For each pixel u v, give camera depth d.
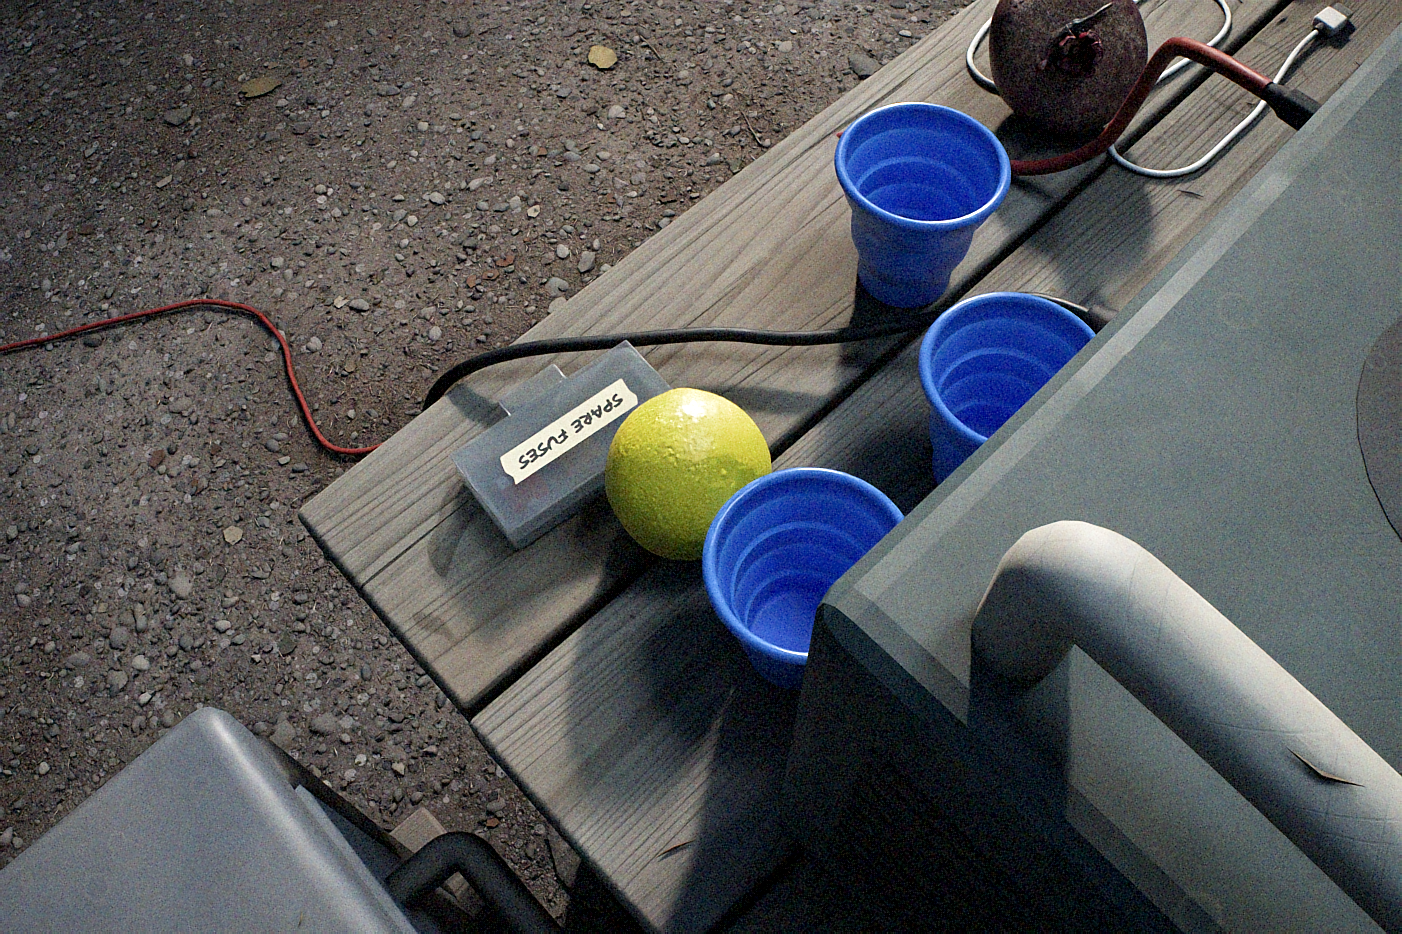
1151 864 0.214
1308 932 0.202
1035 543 0.207
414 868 0.529
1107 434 0.259
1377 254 0.271
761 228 0.582
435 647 0.501
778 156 0.604
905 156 0.525
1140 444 0.256
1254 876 0.209
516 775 0.472
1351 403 0.253
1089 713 0.230
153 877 0.444
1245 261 0.275
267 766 0.473
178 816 0.455
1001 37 0.556
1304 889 0.206
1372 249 0.272
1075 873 0.223
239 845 0.446
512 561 0.515
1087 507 0.251
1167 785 0.221
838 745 0.298
